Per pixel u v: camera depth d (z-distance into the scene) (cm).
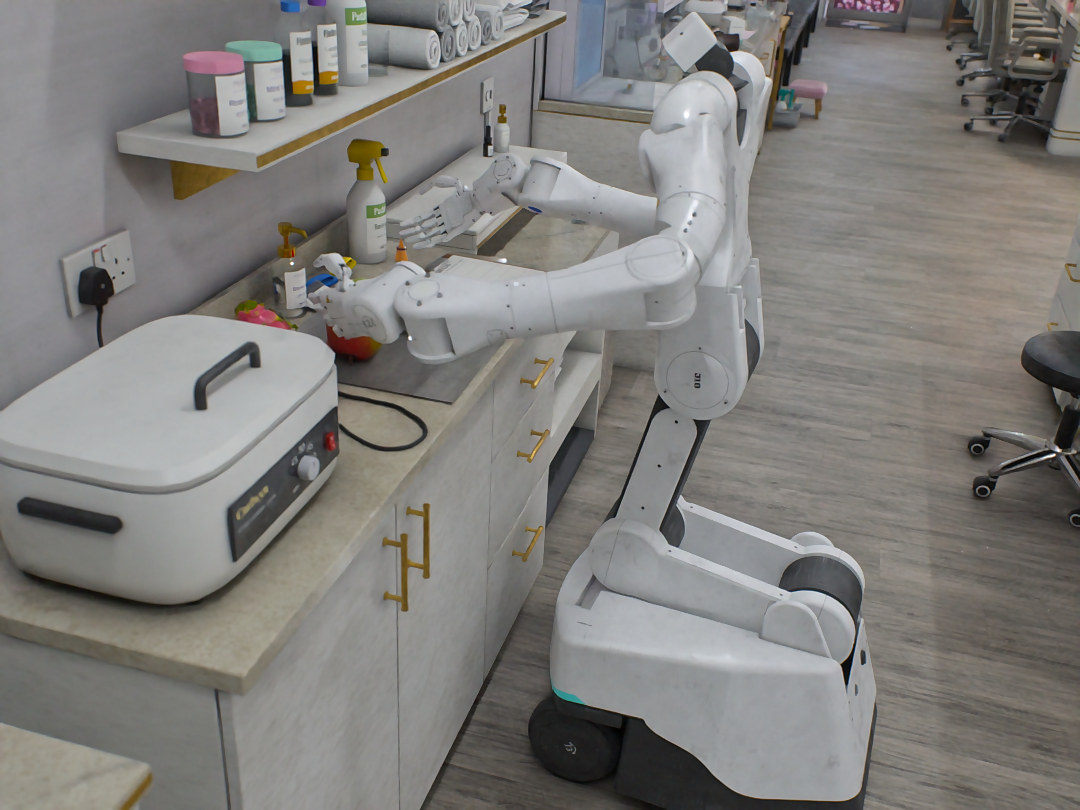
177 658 114.6
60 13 141.1
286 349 137.5
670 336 180.9
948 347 416.2
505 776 214.3
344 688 147.2
